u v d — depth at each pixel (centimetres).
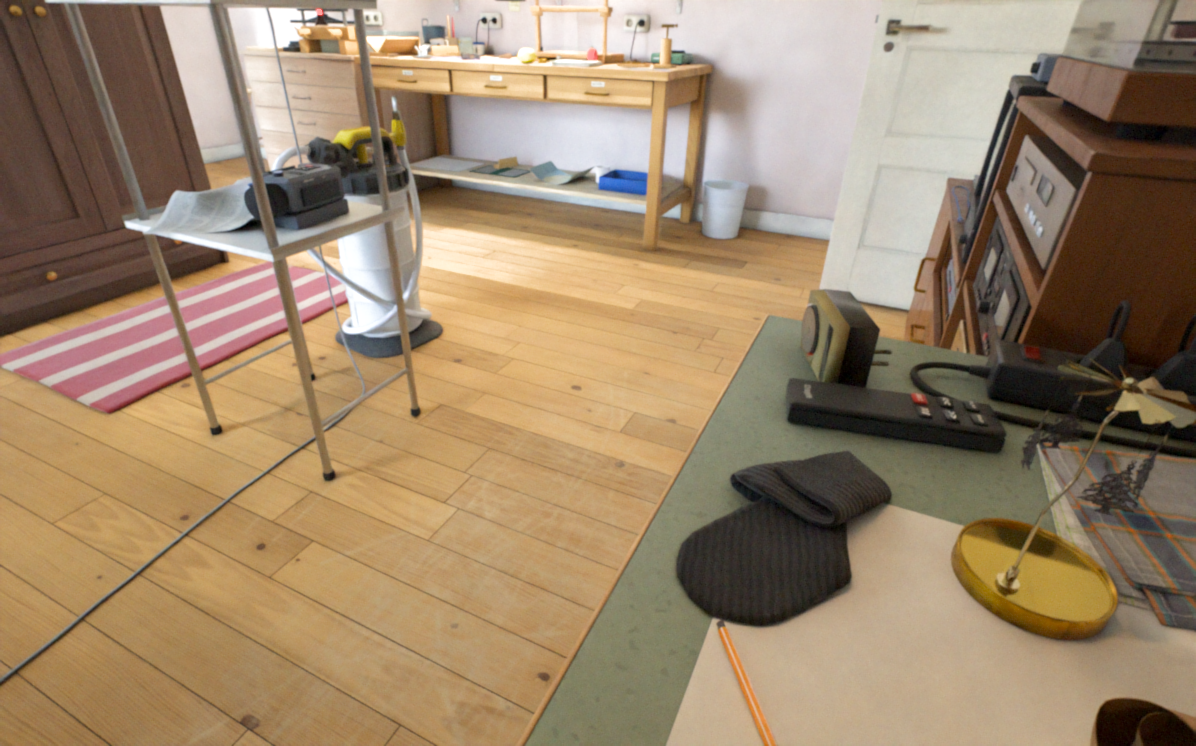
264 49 379.1
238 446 170.9
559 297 267.3
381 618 122.6
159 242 266.0
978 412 52.1
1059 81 86.8
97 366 207.1
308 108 384.2
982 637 35.2
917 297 205.2
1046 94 108.2
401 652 116.1
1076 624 34.4
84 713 104.9
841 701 31.7
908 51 221.0
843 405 52.7
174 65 255.0
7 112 211.4
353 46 359.6
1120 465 47.9
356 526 144.7
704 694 31.9
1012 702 31.8
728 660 33.6
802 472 44.4
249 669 112.5
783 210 351.1
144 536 140.8
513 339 231.2
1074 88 77.5
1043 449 49.8
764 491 42.9
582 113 379.0
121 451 168.1
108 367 206.7
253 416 183.9
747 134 341.9
